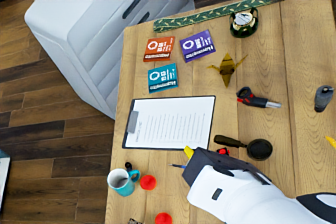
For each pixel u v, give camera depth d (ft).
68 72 6.981
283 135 3.583
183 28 4.647
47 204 7.940
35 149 8.690
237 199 1.641
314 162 3.360
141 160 4.295
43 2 5.944
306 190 3.315
